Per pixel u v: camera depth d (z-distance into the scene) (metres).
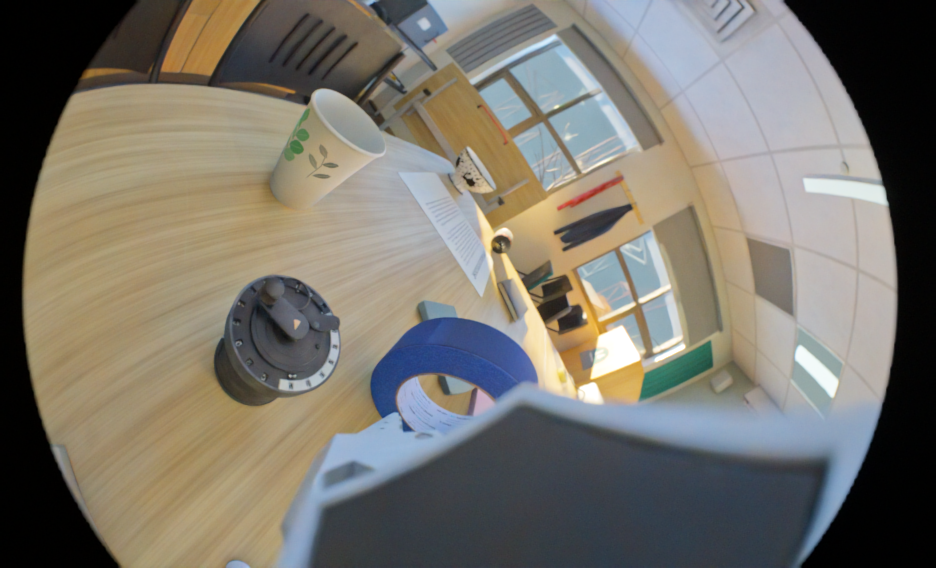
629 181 1.854
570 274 2.299
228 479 0.075
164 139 0.083
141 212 0.071
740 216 1.167
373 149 0.201
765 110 0.431
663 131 1.570
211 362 0.098
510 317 0.593
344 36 0.366
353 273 0.234
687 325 2.023
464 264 0.488
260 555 0.059
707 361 2.024
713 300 1.851
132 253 0.064
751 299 1.337
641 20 0.806
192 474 0.059
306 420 0.135
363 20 0.351
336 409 0.158
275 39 0.256
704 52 0.569
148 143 0.069
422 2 0.937
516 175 1.861
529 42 1.634
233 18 0.360
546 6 1.393
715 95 0.757
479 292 0.490
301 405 0.138
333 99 0.164
